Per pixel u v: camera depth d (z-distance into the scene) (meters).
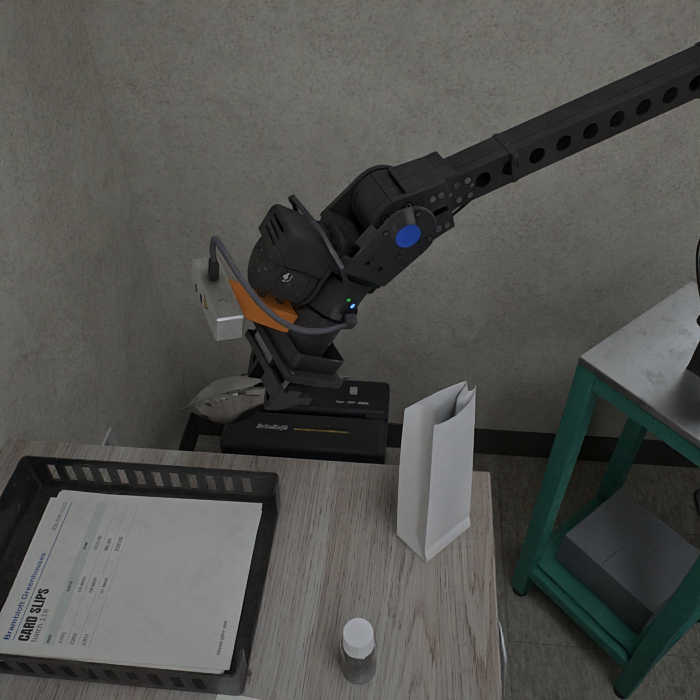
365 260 0.604
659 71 0.631
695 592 1.107
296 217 0.610
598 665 1.493
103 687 0.768
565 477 1.275
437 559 0.870
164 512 0.917
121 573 0.856
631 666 1.352
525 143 0.615
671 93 0.655
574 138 0.627
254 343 0.693
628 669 1.365
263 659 0.787
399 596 0.837
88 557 0.872
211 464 0.980
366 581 0.851
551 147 0.625
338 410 1.430
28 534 0.902
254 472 0.890
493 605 0.827
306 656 0.788
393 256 0.612
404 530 0.879
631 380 1.041
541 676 1.479
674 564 1.386
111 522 0.908
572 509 1.767
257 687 0.765
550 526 1.403
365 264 0.611
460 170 0.615
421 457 0.782
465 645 0.794
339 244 0.606
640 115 0.636
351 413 1.428
